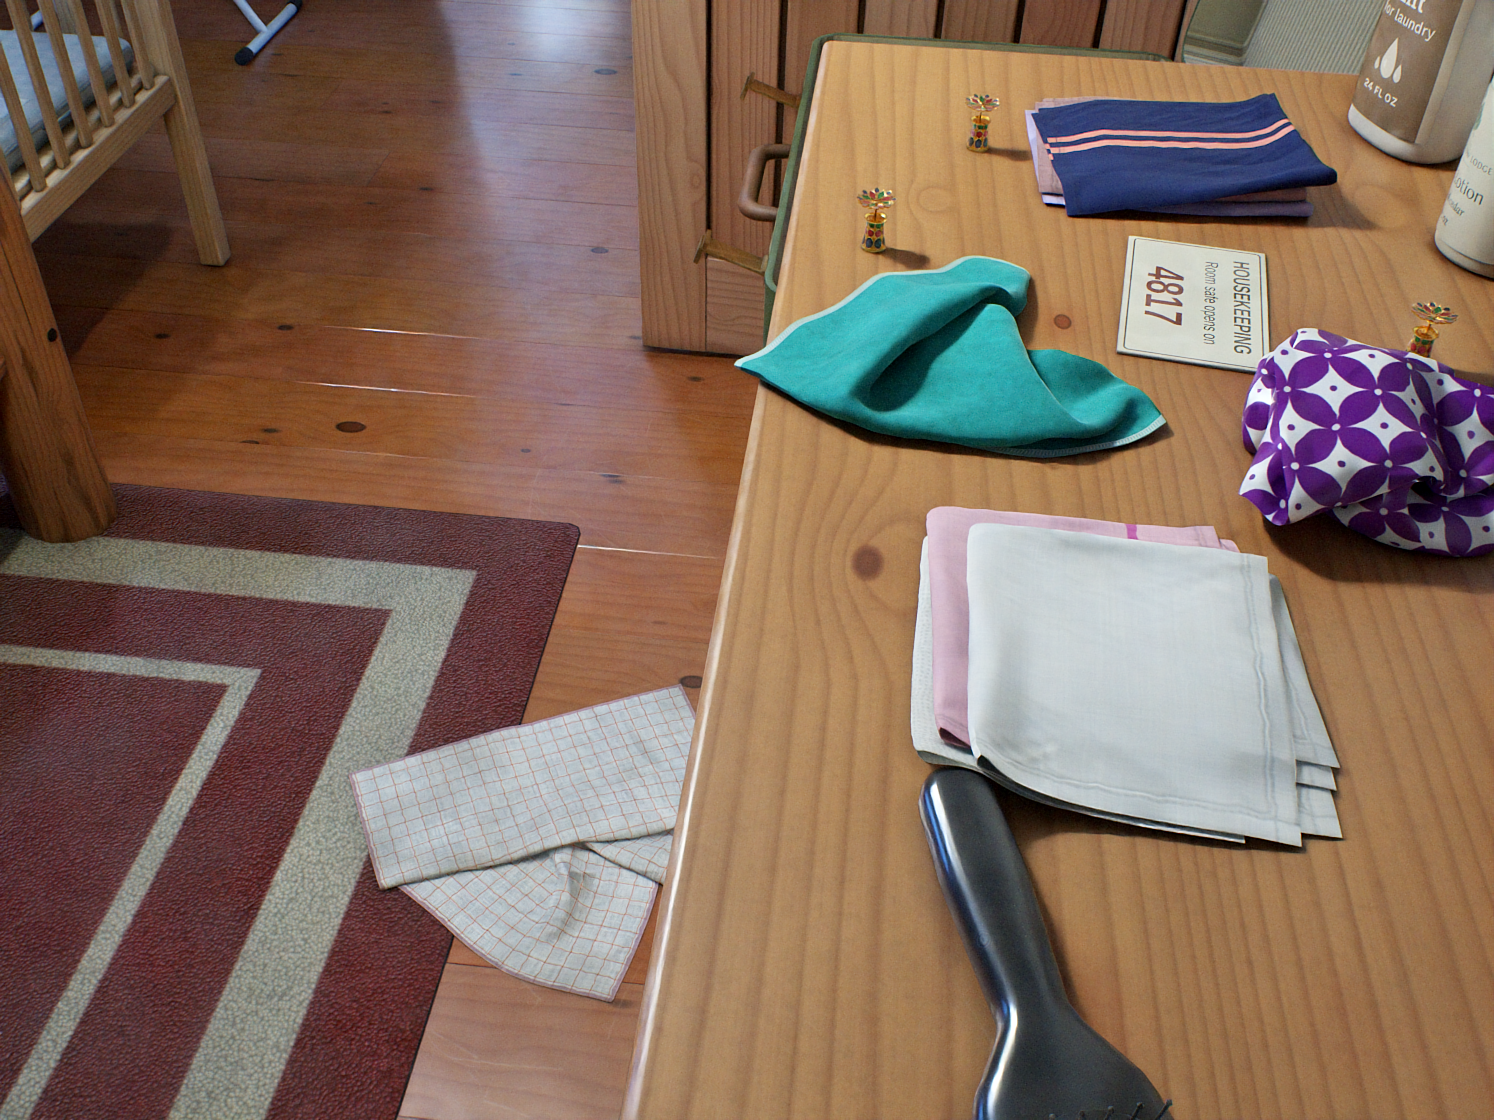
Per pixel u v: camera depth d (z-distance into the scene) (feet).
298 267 8.172
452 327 7.721
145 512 6.449
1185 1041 1.418
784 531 2.006
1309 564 1.977
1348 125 3.094
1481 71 2.819
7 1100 4.320
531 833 5.083
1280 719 1.709
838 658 1.817
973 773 1.605
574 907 4.867
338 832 5.111
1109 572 1.890
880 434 2.188
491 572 6.191
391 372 7.379
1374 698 1.784
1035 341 2.400
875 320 2.311
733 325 7.383
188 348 7.508
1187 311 2.472
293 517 6.445
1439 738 1.735
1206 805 1.625
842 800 1.641
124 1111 4.302
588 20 11.170
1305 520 2.051
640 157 6.846
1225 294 2.519
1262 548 2.001
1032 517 1.986
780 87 6.574
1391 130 2.941
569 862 4.972
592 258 8.325
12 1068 4.399
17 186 6.323
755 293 7.241
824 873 1.563
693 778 1.664
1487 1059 1.410
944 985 1.460
